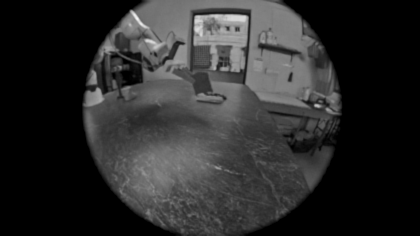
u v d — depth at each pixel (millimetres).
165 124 359
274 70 1423
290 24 1102
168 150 247
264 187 164
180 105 537
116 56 1500
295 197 129
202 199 145
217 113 473
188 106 531
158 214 108
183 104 553
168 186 160
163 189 152
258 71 1514
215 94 667
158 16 1419
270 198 140
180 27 1463
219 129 355
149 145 253
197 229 96
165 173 185
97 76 1209
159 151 240
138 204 113
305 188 140
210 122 395
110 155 189
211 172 200
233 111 505
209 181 180
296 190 143
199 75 436
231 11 1326
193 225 101
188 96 696
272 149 266
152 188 149
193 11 1376
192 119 408
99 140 222
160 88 903
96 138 225
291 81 1440
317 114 1009
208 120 409
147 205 116
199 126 365
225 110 510
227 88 1029
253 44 1379
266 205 129
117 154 199
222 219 113
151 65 480
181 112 460
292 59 1316
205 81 447
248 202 139
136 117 385
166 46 395
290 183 162
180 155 237
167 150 247
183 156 235
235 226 101
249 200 142
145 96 661
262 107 585
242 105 593
